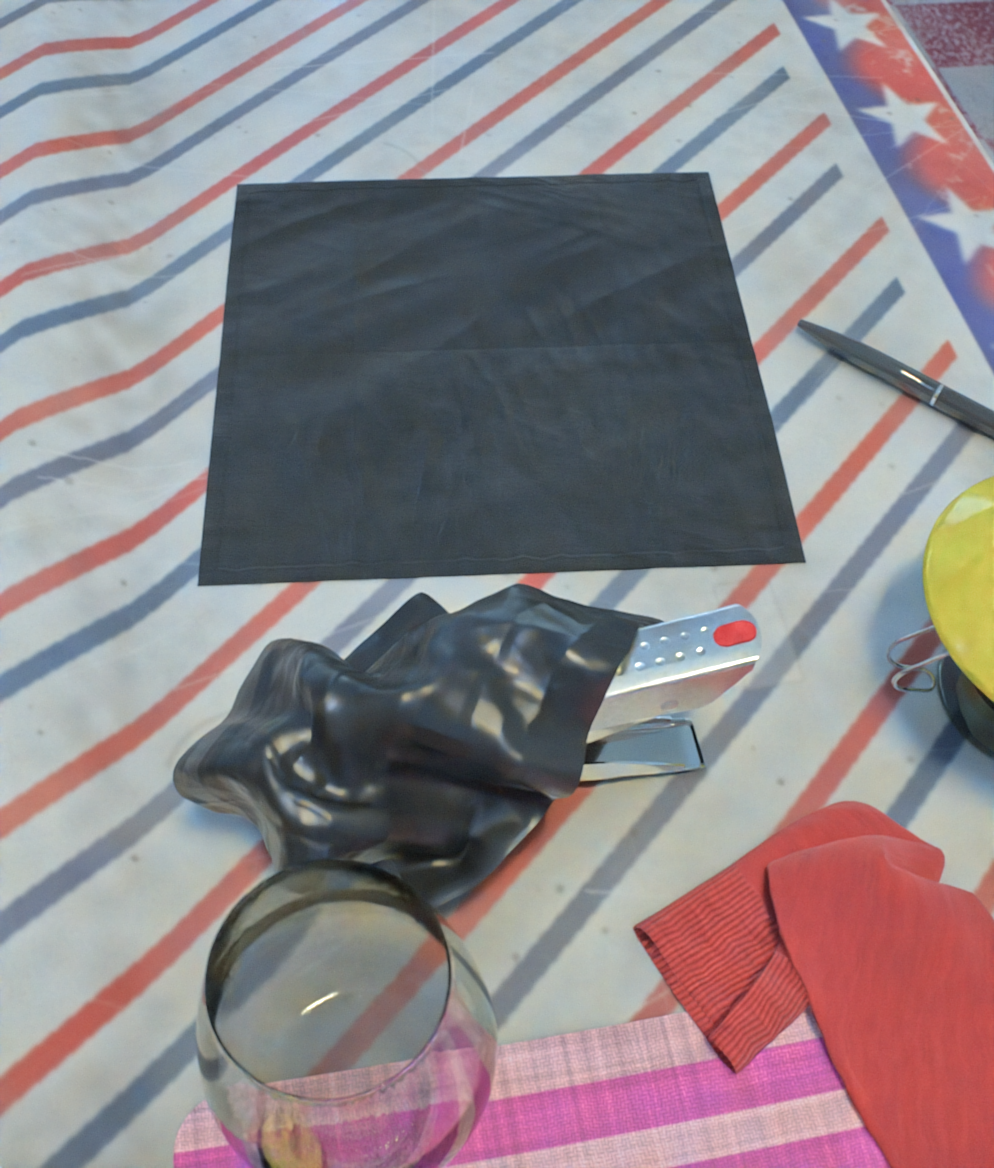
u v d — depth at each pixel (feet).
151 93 2.336
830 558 1.759
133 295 2.015
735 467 1.844
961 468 1.860
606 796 1.545
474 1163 1.294
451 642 1.344
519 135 2.285
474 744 1.301
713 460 1.851
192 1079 1.340
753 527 1.782
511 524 1.773
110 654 1.612
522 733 1.320
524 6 2.533
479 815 1.408
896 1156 1.297
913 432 1.898
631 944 1.440
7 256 1.928
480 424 1.878
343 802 1.320
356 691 1.306
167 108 2.310
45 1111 1.248
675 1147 1.307
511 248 2.102
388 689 1.314
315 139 2.263
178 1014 1.379
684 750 1.578
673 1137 1.313
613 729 1.435
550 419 1.888
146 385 1.908
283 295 2.025
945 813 1.542
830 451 1.871
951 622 1.417
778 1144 1.310
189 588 1.703
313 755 1.324
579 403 1.907
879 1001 1.376
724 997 1.393
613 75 2.402
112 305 1.977
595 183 2.204
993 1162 1.294
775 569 1.745
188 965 1.411
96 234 2.046
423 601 1.584
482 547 1.750
